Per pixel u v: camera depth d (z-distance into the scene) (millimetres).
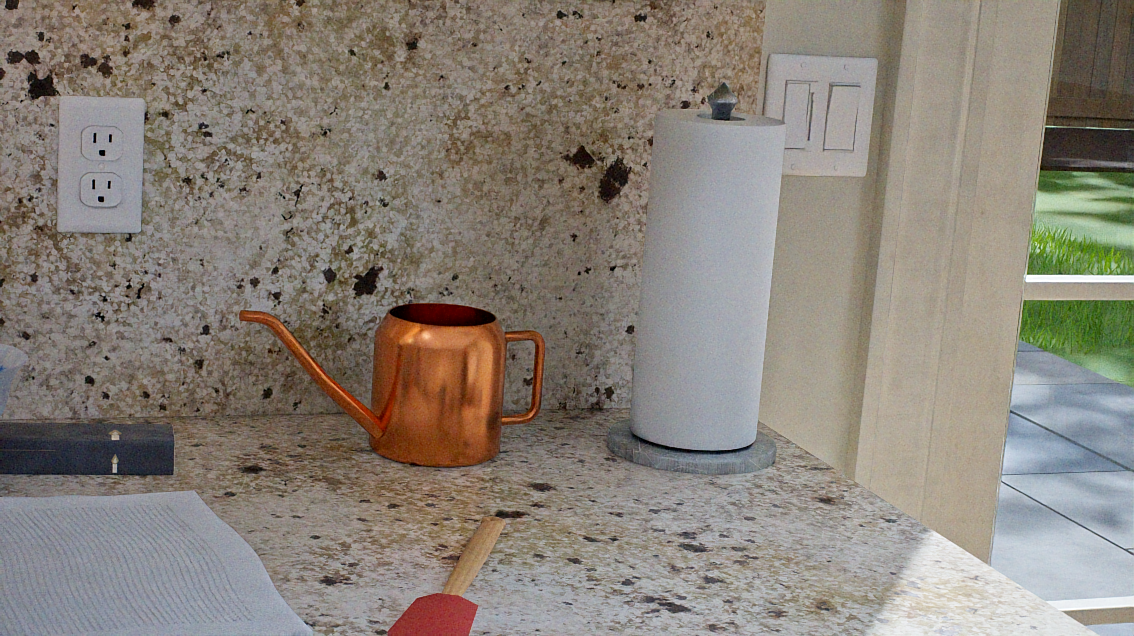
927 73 1966
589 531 1553
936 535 1608
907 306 2015
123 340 1751
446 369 1668
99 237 1724
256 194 1762
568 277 1878
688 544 1540
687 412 1737
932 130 1981
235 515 1527
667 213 1718
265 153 1756
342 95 1768
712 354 1726
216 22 1717
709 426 1739
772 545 1553
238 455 1681
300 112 1759
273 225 1773
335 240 1795
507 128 1826
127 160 1712
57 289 1722
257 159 1755
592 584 1436
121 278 1738
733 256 1710
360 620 1334
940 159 1992
